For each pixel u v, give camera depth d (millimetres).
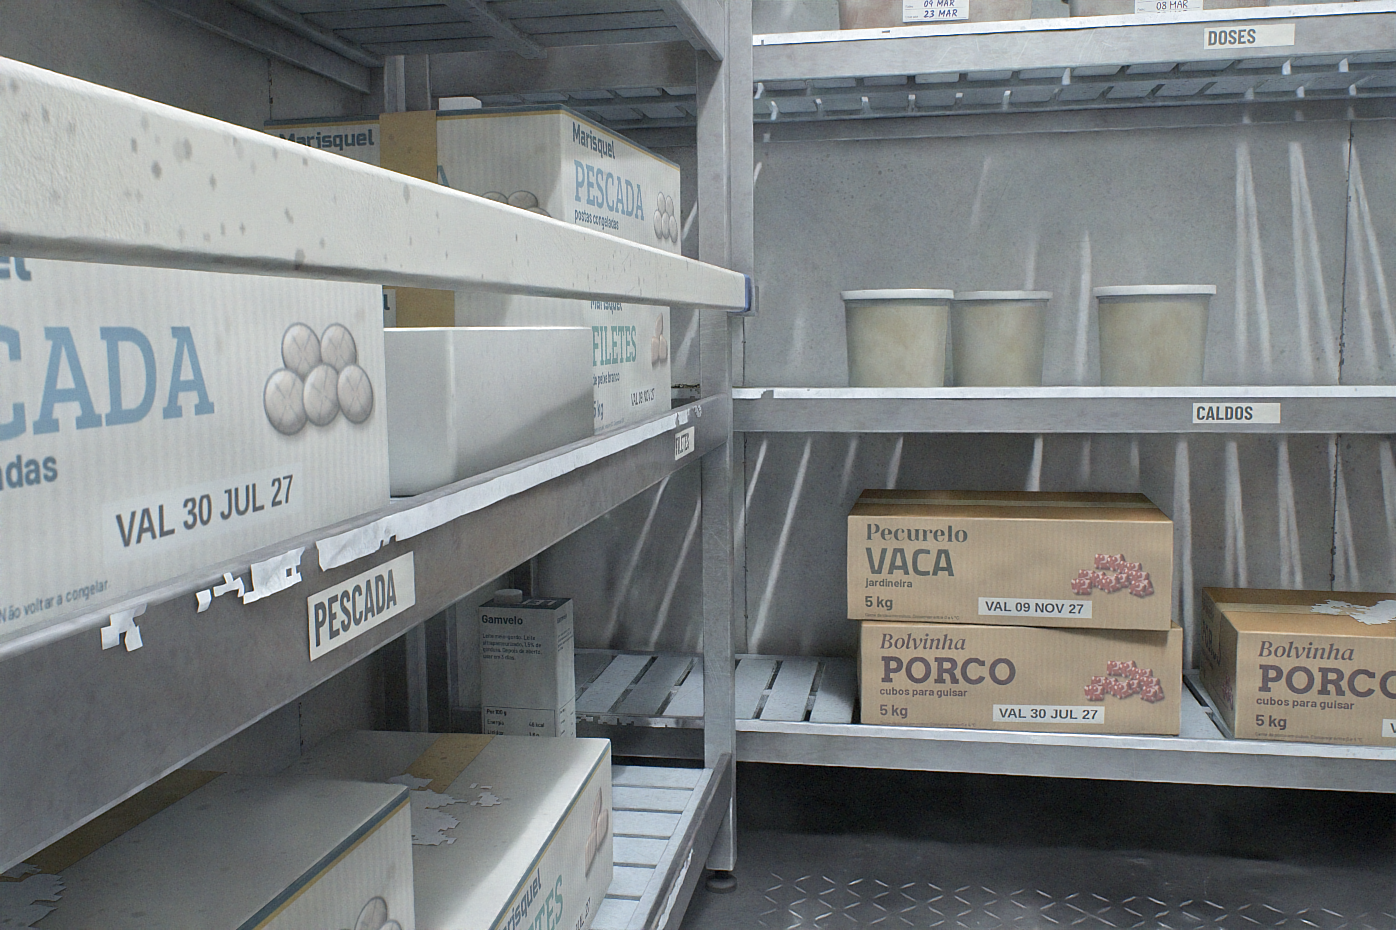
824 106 1721
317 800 616
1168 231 1738
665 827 1237
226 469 473
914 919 1348
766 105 1707
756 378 1862
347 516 572
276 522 511
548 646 1311
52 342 379
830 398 1452
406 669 1456
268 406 502
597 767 1051
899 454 1837
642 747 1538
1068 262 1766
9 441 362
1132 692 1490
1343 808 1640
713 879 1427
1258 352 1734
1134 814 1629
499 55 1477
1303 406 1362
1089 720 1499
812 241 1826
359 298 582
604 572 1936
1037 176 1761
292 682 415
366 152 996
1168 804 1661
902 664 1516
